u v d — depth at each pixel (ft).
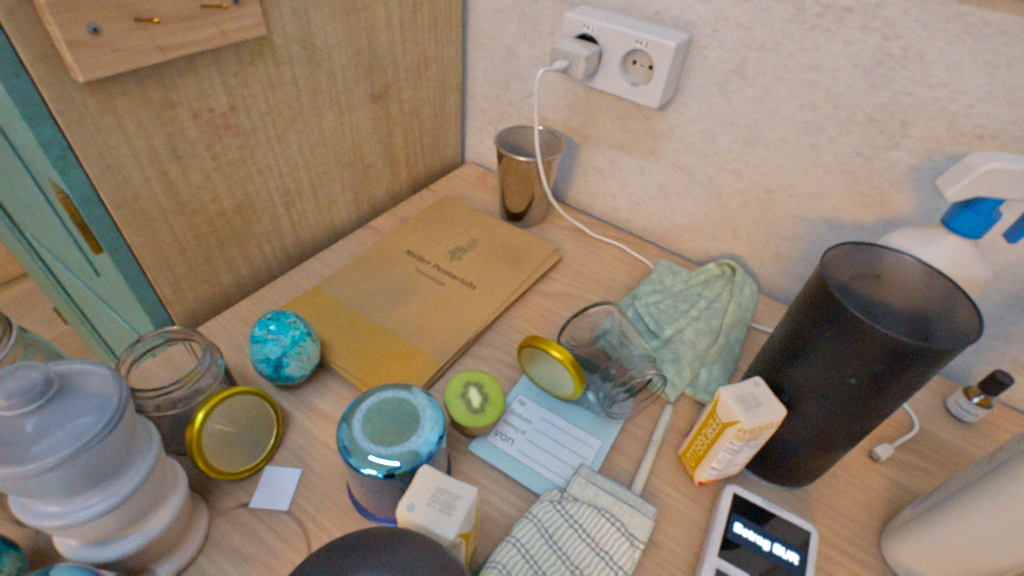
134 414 0.943
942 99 1.405
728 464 1.295
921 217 1.593
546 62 2.068
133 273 1.465
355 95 1.841
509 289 1.852
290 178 1.770
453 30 2.113
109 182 1.299
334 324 1.661
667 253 2.154
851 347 1.046
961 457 1.539
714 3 1.603
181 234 1.528
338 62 1.715
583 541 1.225
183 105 1.364
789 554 1.212
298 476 1.329
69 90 1.142
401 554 0.616
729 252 2.058
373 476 1.093
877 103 1.498
